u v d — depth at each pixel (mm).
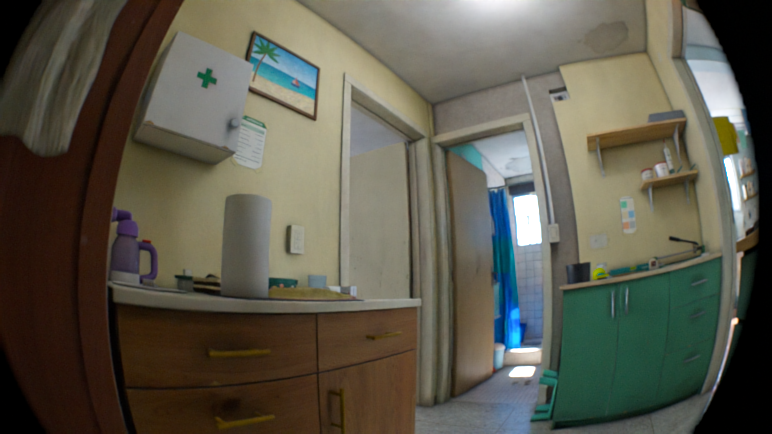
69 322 289
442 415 1889
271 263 1281
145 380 402
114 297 389
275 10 1447
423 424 1755
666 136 1412
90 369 292
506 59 2072
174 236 963
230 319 580
